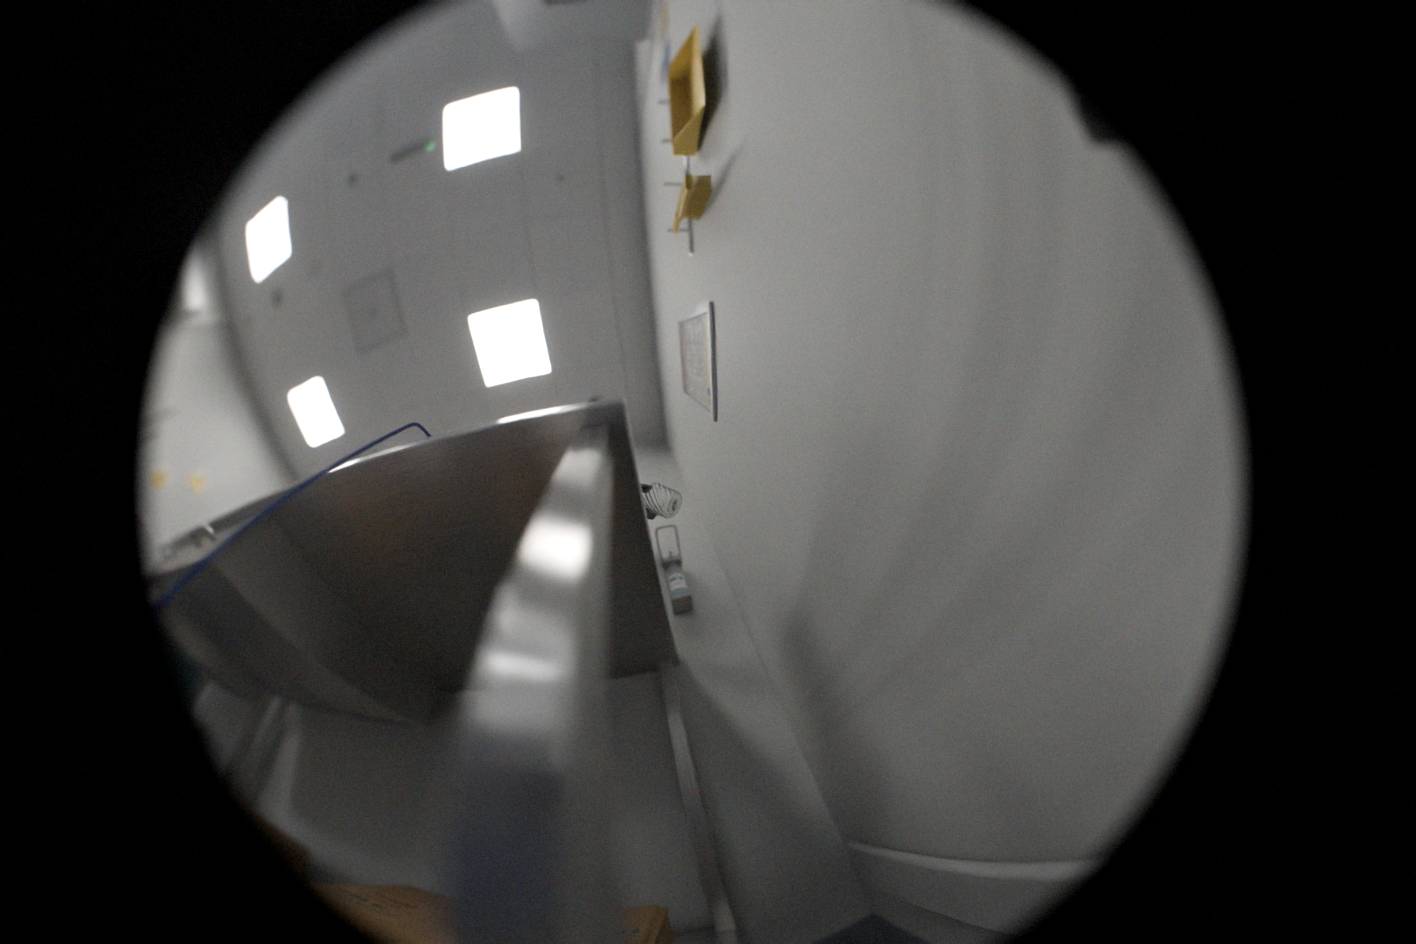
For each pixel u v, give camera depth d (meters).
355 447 1.615
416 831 0.232
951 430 0.162
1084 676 0.061
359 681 0.312
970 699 0.143
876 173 0.134
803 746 0.484
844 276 0.221
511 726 0.057
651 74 0.527
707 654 0.766
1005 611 0.126
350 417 1.485
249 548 0.153
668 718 0.557
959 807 0.116
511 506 0.354
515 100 0.734
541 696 0.066
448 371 1.658
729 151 0.318
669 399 1.735
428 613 0.416
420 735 0.455
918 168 0.102
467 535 0.357
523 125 0.879
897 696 0.230
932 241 0.125
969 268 0.109
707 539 1.245
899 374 0.198
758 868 0.282
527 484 0.345
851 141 0.134
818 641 0.404
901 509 0.224
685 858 0.311
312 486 0.230
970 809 0.104
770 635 0.628
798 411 0.370
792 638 0.504
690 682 0.691
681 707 0.628
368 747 0.359
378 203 0.793
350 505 0.270
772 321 0.379
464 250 1.262
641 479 1.811
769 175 0.259
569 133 1.010
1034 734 0.081
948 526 0.176
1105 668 0.050
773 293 0.354
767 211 0.297
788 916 0.182
